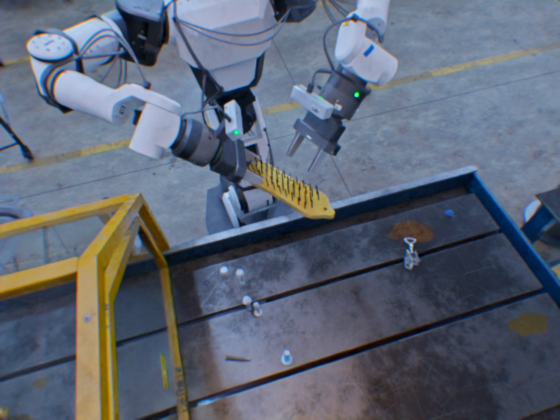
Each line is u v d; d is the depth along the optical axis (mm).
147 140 733
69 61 759
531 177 2326
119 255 714
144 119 733
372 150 2487
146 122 731
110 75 3012
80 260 523
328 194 2298
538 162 2390
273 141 2559
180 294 1079
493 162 2401
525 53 3013
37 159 2526
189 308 1055
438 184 1290
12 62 3143
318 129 816
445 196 1331
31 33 3379
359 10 761
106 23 881
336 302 1052
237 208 1531
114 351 551
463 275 1087
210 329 1021
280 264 1122
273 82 2907
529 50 3033
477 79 2856
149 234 984
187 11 943
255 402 919
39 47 741
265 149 1389
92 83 756
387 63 769
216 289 1084
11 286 503
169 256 1161
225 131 783
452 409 899
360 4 804
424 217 1200
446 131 2564
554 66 2913
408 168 2393
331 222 1286
